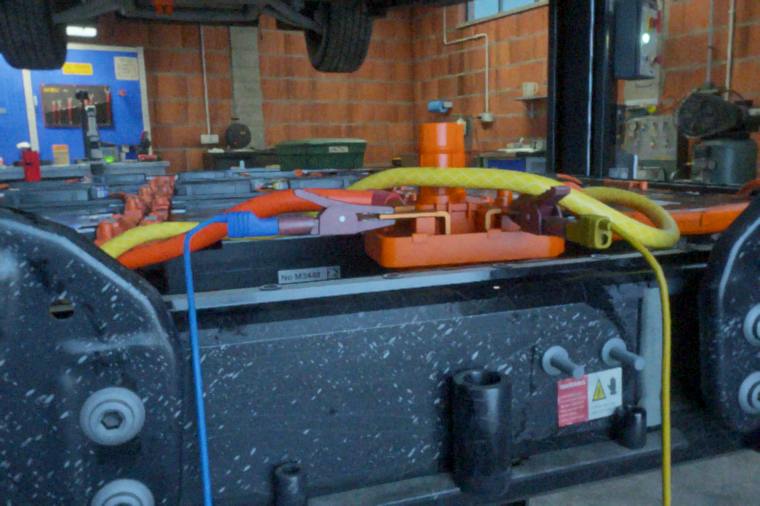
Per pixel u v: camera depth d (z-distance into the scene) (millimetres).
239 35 6616
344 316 335
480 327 360
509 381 340
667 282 396
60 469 273
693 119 4304
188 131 6479
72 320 266
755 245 373
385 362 346
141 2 3552
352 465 349
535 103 6174
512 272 382
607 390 394
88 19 3737
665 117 4681
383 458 354
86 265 264
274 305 334
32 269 259
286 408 333
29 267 258
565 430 389
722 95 4620
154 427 283
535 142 5898
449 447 366
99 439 274
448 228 435
